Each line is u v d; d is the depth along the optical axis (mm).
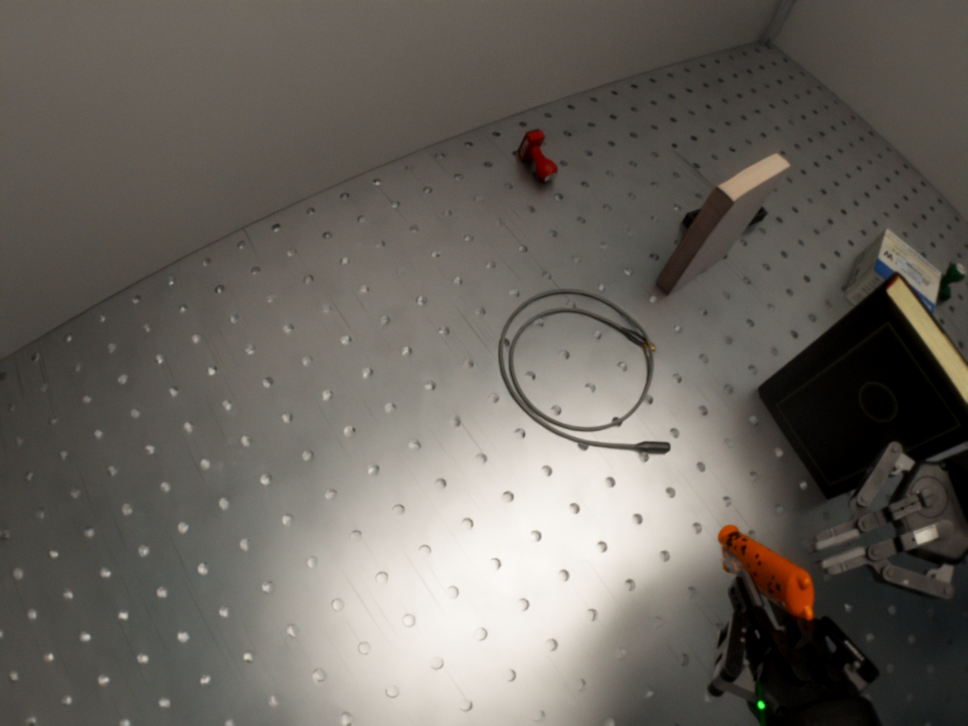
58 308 597
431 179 756
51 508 524
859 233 796
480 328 658
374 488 568
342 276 676
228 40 473
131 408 582
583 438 608
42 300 571
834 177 852
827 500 593
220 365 613
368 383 618
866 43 859
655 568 550
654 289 703
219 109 533
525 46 713
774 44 1037
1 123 388
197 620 494
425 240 708
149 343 618
